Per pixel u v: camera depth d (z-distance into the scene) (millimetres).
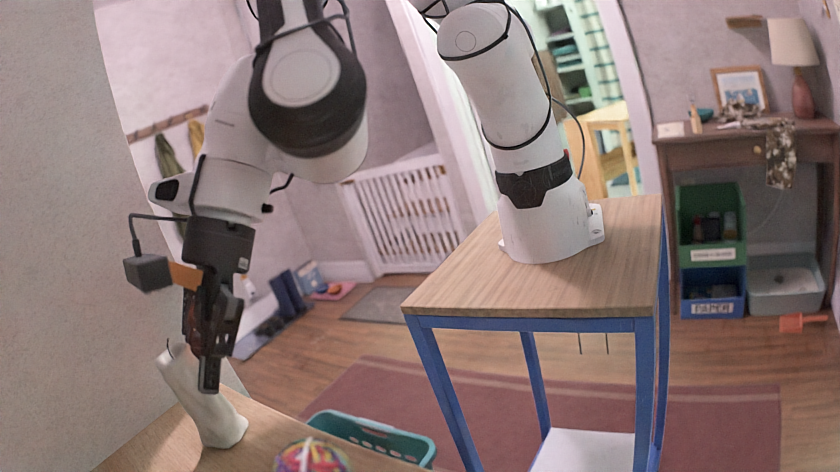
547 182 581
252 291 2974
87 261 421
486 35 458
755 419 897
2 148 315
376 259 3104
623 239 593
